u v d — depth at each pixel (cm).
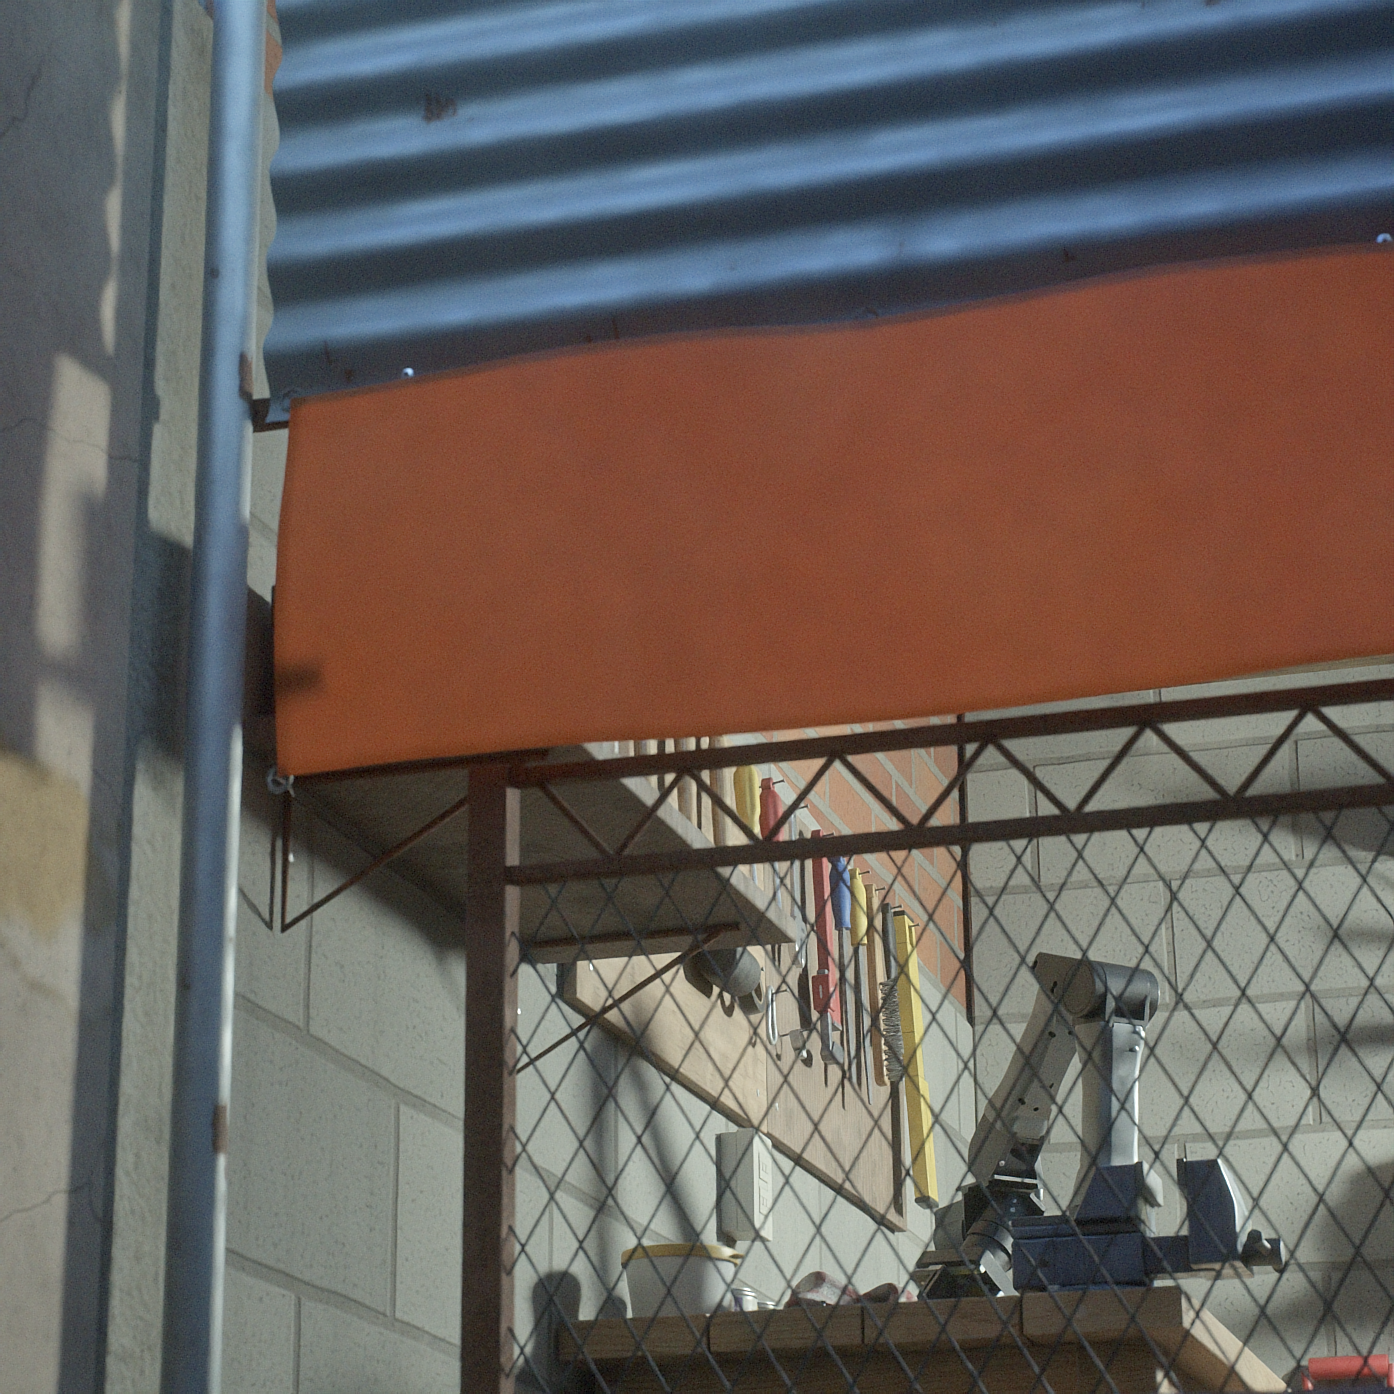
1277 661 235.3
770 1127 409.8
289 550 261.2
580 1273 344.7
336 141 276.0
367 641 256.2
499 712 251.0
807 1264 426.2
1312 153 251.3
